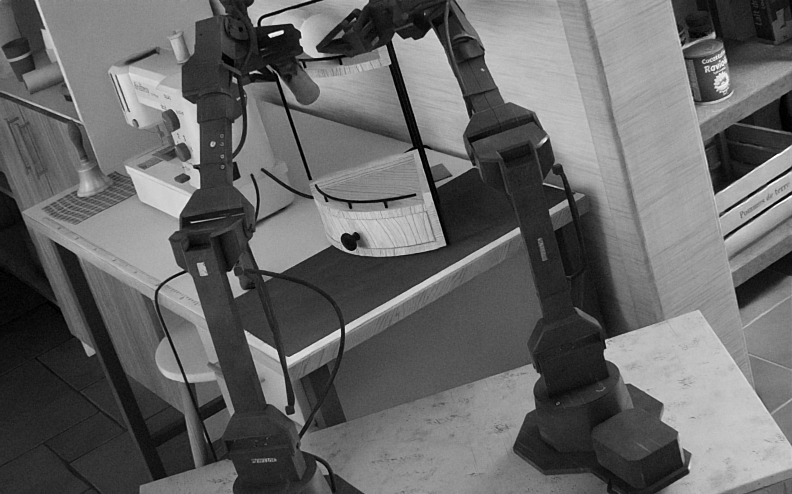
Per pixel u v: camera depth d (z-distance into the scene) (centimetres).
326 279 259.4
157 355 323.5
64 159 363.6
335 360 246.5
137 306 368.5
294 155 316.7
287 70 232.2
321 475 217.7
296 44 227.6
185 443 382.8
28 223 333.1
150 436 357.5
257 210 283.2
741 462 203.2
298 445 214.0
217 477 238.1
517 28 258.5
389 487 222.3
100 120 346.4
